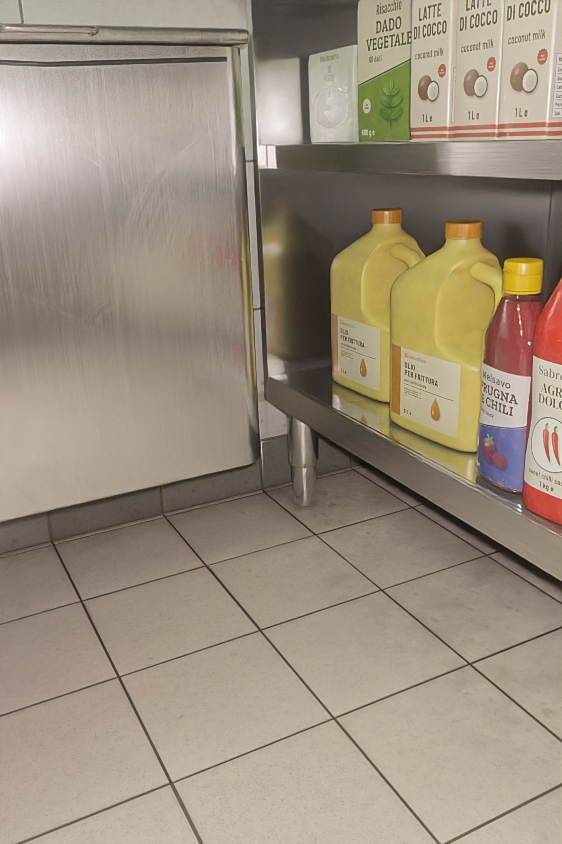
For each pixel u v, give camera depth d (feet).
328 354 4.693
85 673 3.306
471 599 3.714
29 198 2.880
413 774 2.721
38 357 3.064
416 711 3.014
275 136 4.143
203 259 3.254
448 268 3.273
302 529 4.437
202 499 4.775
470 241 3.286
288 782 2.708
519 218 5.054
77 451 3.249
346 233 4.508
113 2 3.752
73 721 3.036
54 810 2.633
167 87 2.988
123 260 3.104
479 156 2.729
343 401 4.069
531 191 5.034
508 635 3.441
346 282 4.049
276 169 4.200
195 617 3.662
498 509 2.917
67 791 2.708
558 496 2.682
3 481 3.144
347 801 2.622
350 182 4.424
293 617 3.634
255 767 2.778
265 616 3.648
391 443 3.501
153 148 3.030
